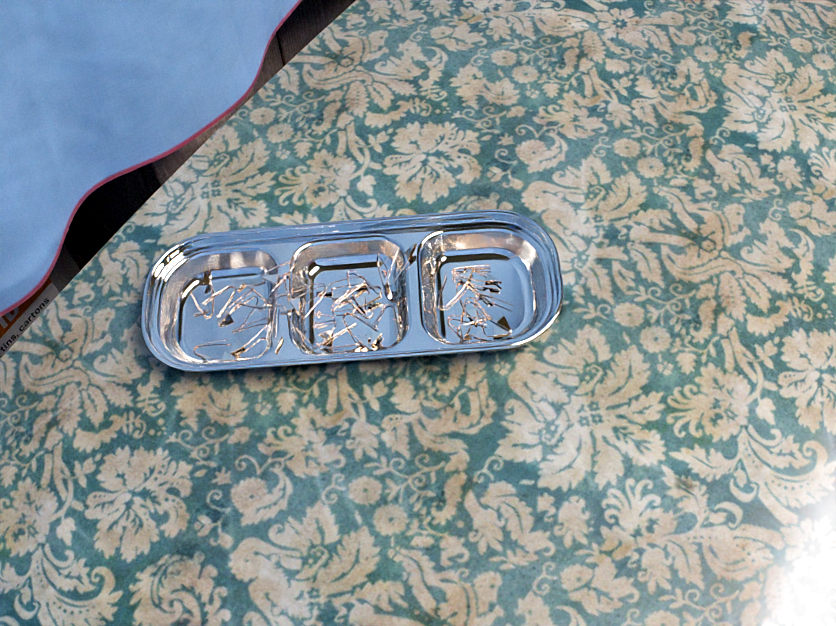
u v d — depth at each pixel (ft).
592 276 1.922
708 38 2.241
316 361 1.769
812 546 1.619
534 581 1.629
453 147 2.103
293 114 2.179
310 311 1.841
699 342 1.836
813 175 2.021
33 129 1.827
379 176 2.074
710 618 1.572
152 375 1.868
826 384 1.774
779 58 2.202
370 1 2.358
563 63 2.214
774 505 1.664
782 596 1.579
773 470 1.697
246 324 1.902
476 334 1.846
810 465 1.695
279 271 1.901
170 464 1.774
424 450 1.762
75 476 1.770
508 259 1.948
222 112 2.176
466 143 2.106
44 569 1.679
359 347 1.870
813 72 2.177
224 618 1.624
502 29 2.281
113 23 1.783
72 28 1.738
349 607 1.625
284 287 1.881
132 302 1.955
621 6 2.307
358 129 2.144
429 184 2.056
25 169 1.823
